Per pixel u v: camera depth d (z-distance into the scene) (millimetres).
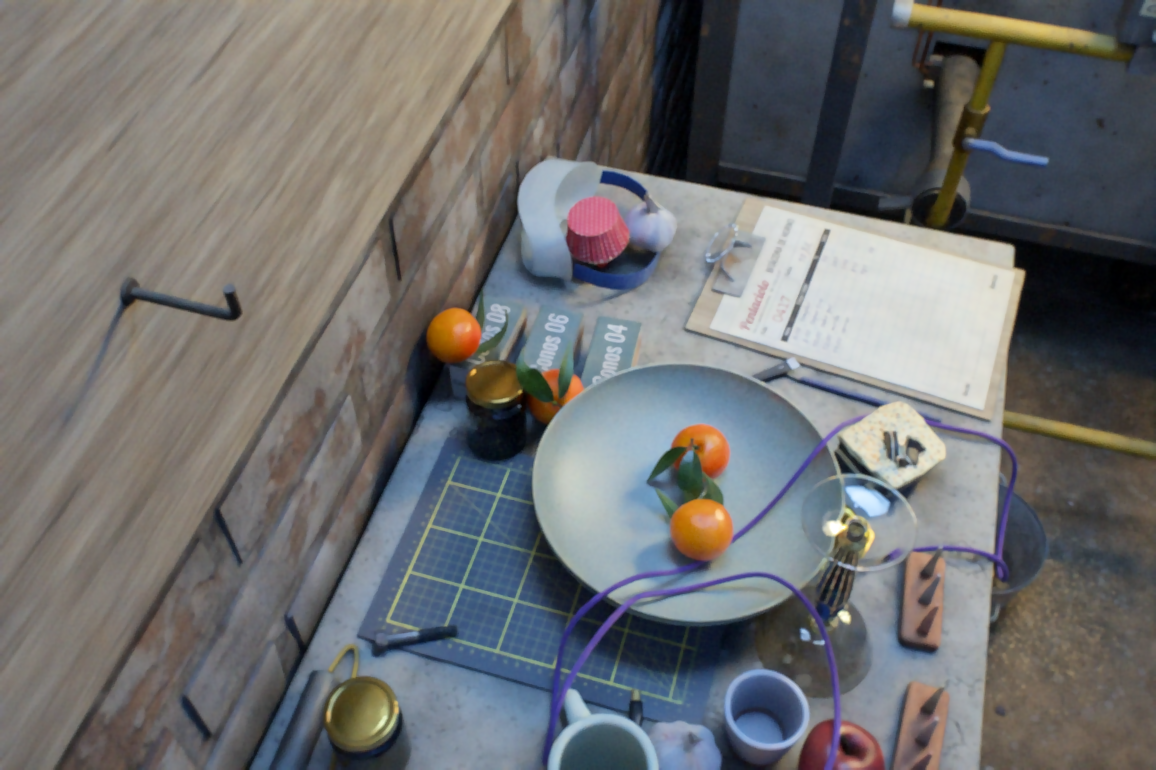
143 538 613
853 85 1450
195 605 744
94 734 656
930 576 974
